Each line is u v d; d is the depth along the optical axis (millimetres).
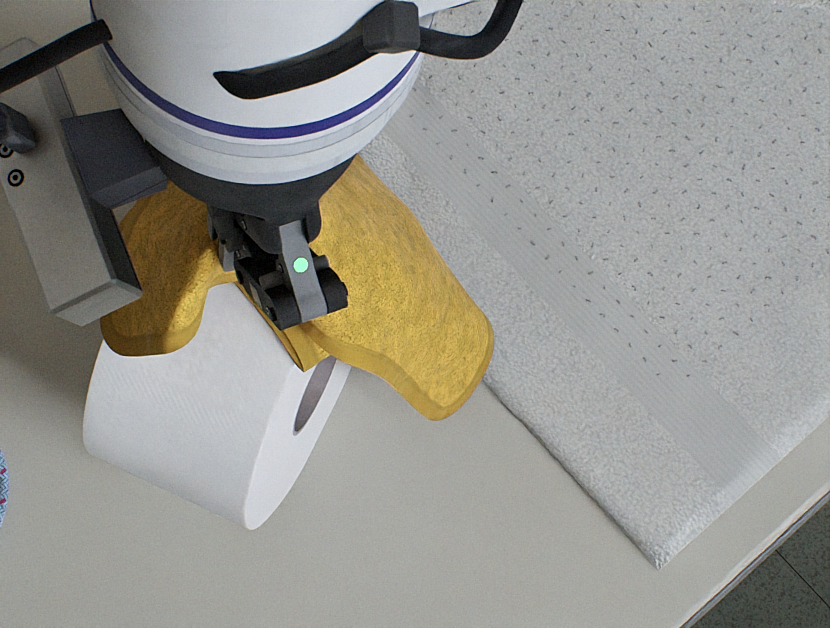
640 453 1006
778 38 1074
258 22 550
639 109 1061
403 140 1054
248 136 618
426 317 929
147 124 638
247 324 887
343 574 994
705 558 998
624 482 1002
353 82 600
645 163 1052
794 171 1052
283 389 884
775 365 1020
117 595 990
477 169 1050
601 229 1041
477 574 995
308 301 741
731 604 1800
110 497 1005
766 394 1015
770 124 1059
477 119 1058
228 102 598
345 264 877
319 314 744
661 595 993
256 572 994
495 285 1031
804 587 1805
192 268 840
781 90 1065
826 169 1052
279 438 921
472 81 1065
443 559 997
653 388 1016
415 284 917
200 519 1002
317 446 1013
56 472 1008
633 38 1073
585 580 995
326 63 565
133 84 620
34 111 705
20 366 1024
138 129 659
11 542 997
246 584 993
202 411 892
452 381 974
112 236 705
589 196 1047
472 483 1008
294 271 738
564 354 1021
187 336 854
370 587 993
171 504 1004
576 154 1053
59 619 986
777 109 1062
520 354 1020
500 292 1030
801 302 1030
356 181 925
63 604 989
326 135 628
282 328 742
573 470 1003
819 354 1022
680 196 1047
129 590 991
